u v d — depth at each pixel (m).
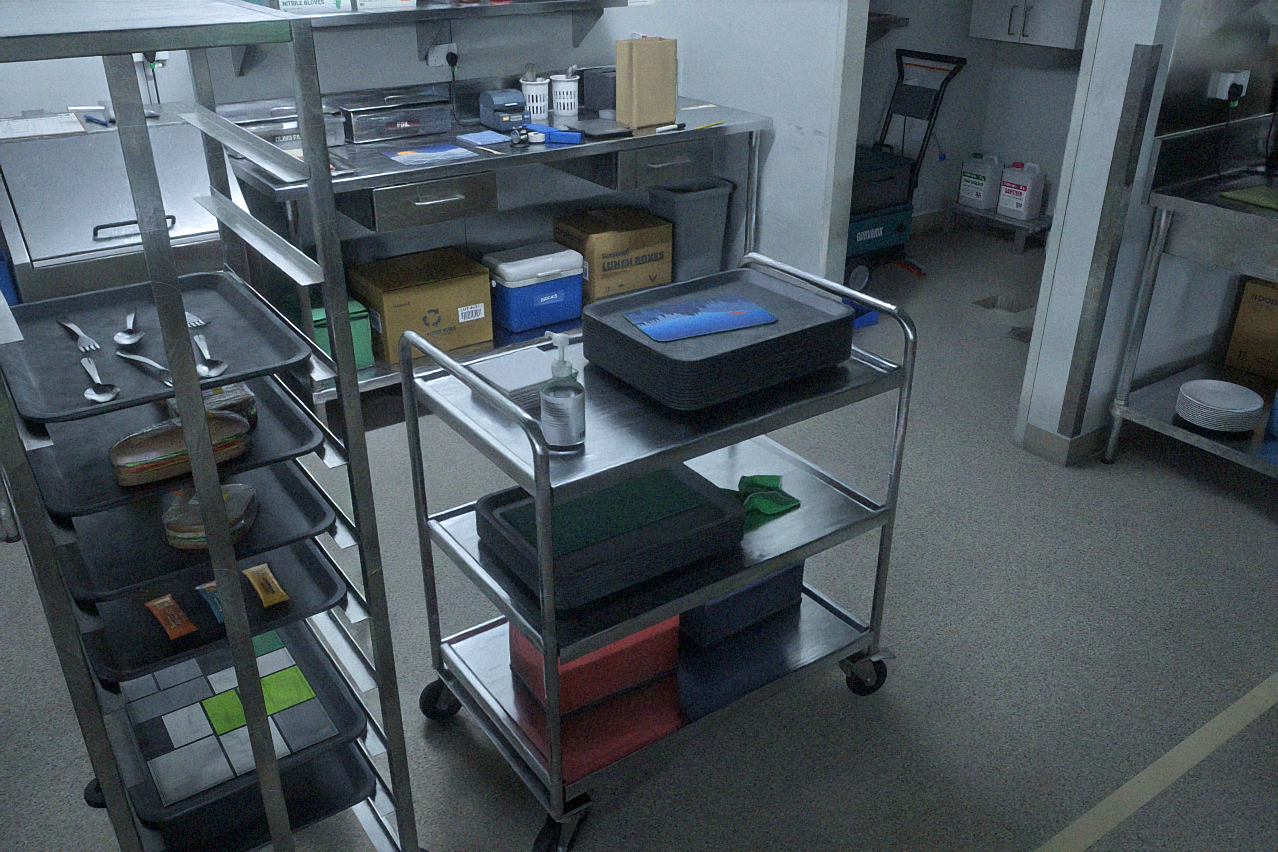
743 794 2.198
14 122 3.045
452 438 3.632
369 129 3.649
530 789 2.031
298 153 3.337
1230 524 3.141
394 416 3.785
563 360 1.748
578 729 2.103
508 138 3.697
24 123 3.032
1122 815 2.146
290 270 1.367
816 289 4.198
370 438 3.632
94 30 1.088
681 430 1.867
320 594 1.618
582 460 1.768
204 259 2.994
